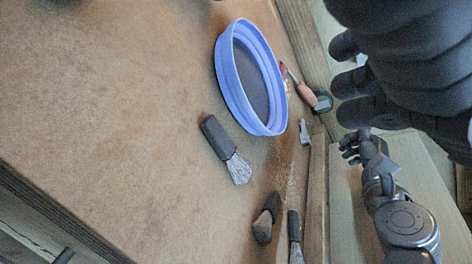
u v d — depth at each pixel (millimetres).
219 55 287
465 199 922
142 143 176
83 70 150
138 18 201
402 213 288
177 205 191
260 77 414
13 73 119
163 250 171
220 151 247
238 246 250
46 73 132
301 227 429
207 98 263
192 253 193
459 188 899
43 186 119
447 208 392
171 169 195
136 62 189
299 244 401
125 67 178
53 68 136
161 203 178
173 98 216
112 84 166
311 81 776
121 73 174
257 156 339
